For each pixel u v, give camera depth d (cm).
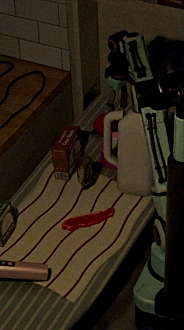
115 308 193.9
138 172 203.8
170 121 233.3
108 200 208.3
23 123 235.0
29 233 200.0
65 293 184.6
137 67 175.5
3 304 182.8
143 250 208.3
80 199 208.9
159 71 237.5
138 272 202.5
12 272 184.1
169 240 156.4
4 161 230.6
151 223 280.0
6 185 235.7
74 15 224.2
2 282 187.9
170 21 225.3
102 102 241.6
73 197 209.6
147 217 203.2
